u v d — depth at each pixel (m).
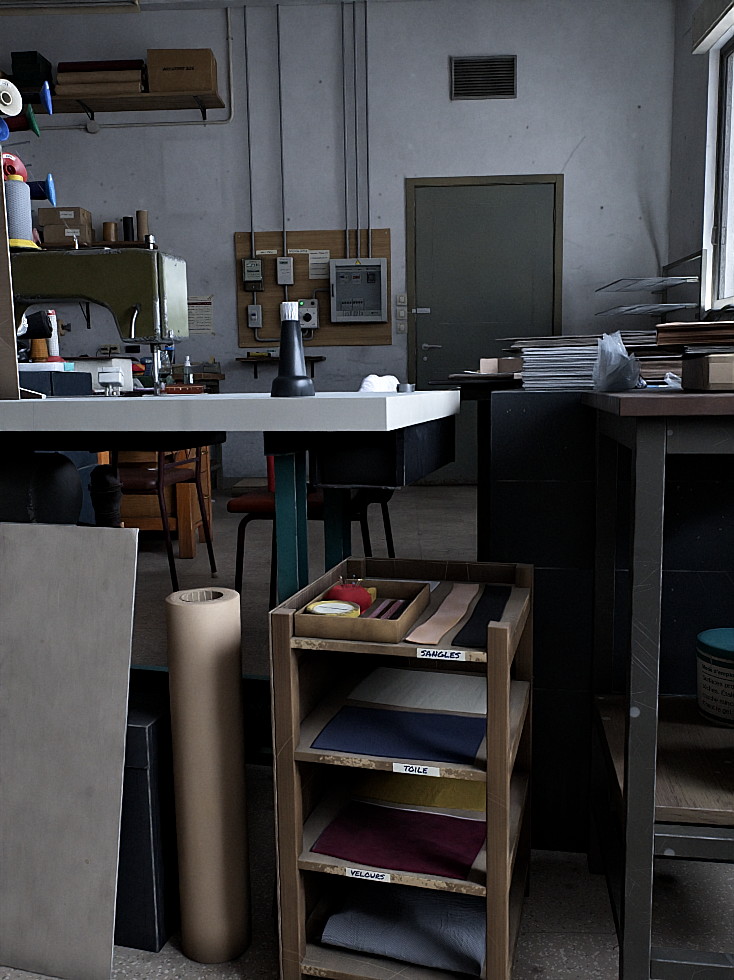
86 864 1.126
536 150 5.944
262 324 6.168
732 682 1.147
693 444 0.866
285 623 0.997
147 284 1.434
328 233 6.063
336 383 6.219
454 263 6.073
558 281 6.044
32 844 1.150
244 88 5.973
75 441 1.442
